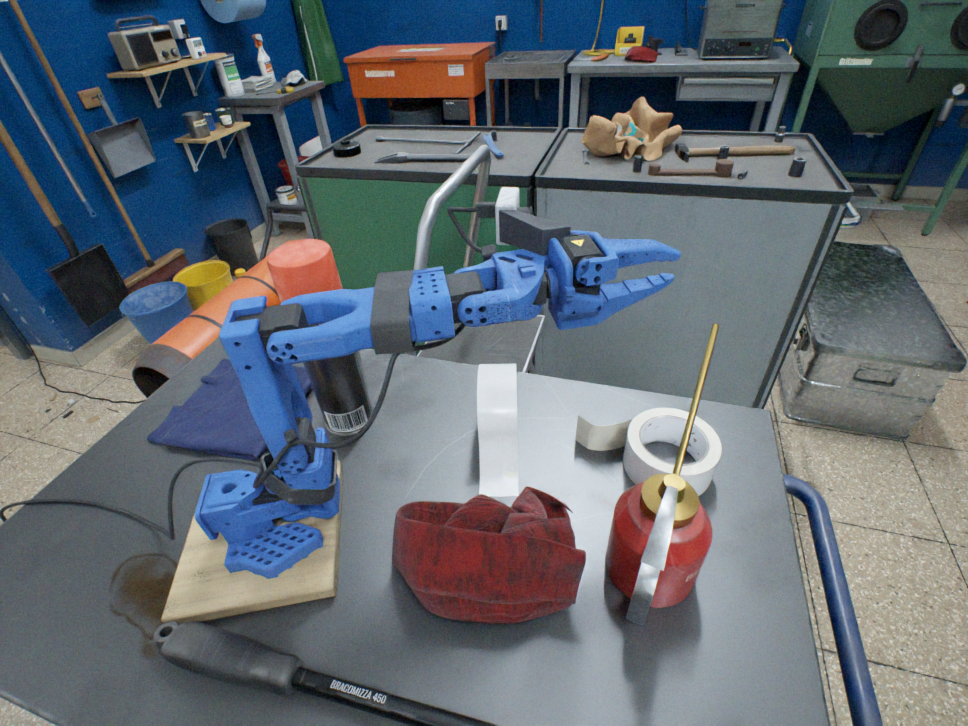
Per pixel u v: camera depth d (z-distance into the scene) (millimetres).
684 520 375
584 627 421
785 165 1207
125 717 388
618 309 393
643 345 1418
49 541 519
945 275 2476
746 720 362
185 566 469
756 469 537
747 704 370
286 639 428
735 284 1226
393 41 3595
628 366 1480
